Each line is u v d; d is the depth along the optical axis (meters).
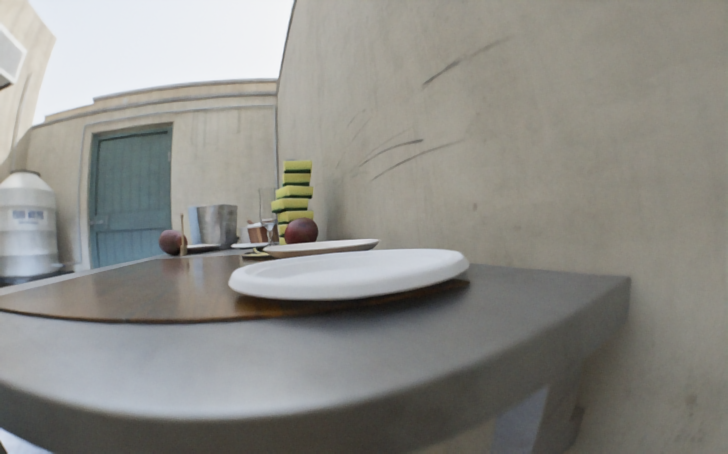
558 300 0.115
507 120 0.230
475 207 0.284
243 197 2.822
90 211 2.297
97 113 2.293
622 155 0.131
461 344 0.092
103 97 3.552
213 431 0.054
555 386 0.119
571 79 0.159
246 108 2.869
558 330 0.091
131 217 2.479
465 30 0.259
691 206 0.086
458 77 0.285
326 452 0.062
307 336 0.115
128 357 0.078
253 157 2.873
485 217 0.270
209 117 2.741
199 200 2.678
